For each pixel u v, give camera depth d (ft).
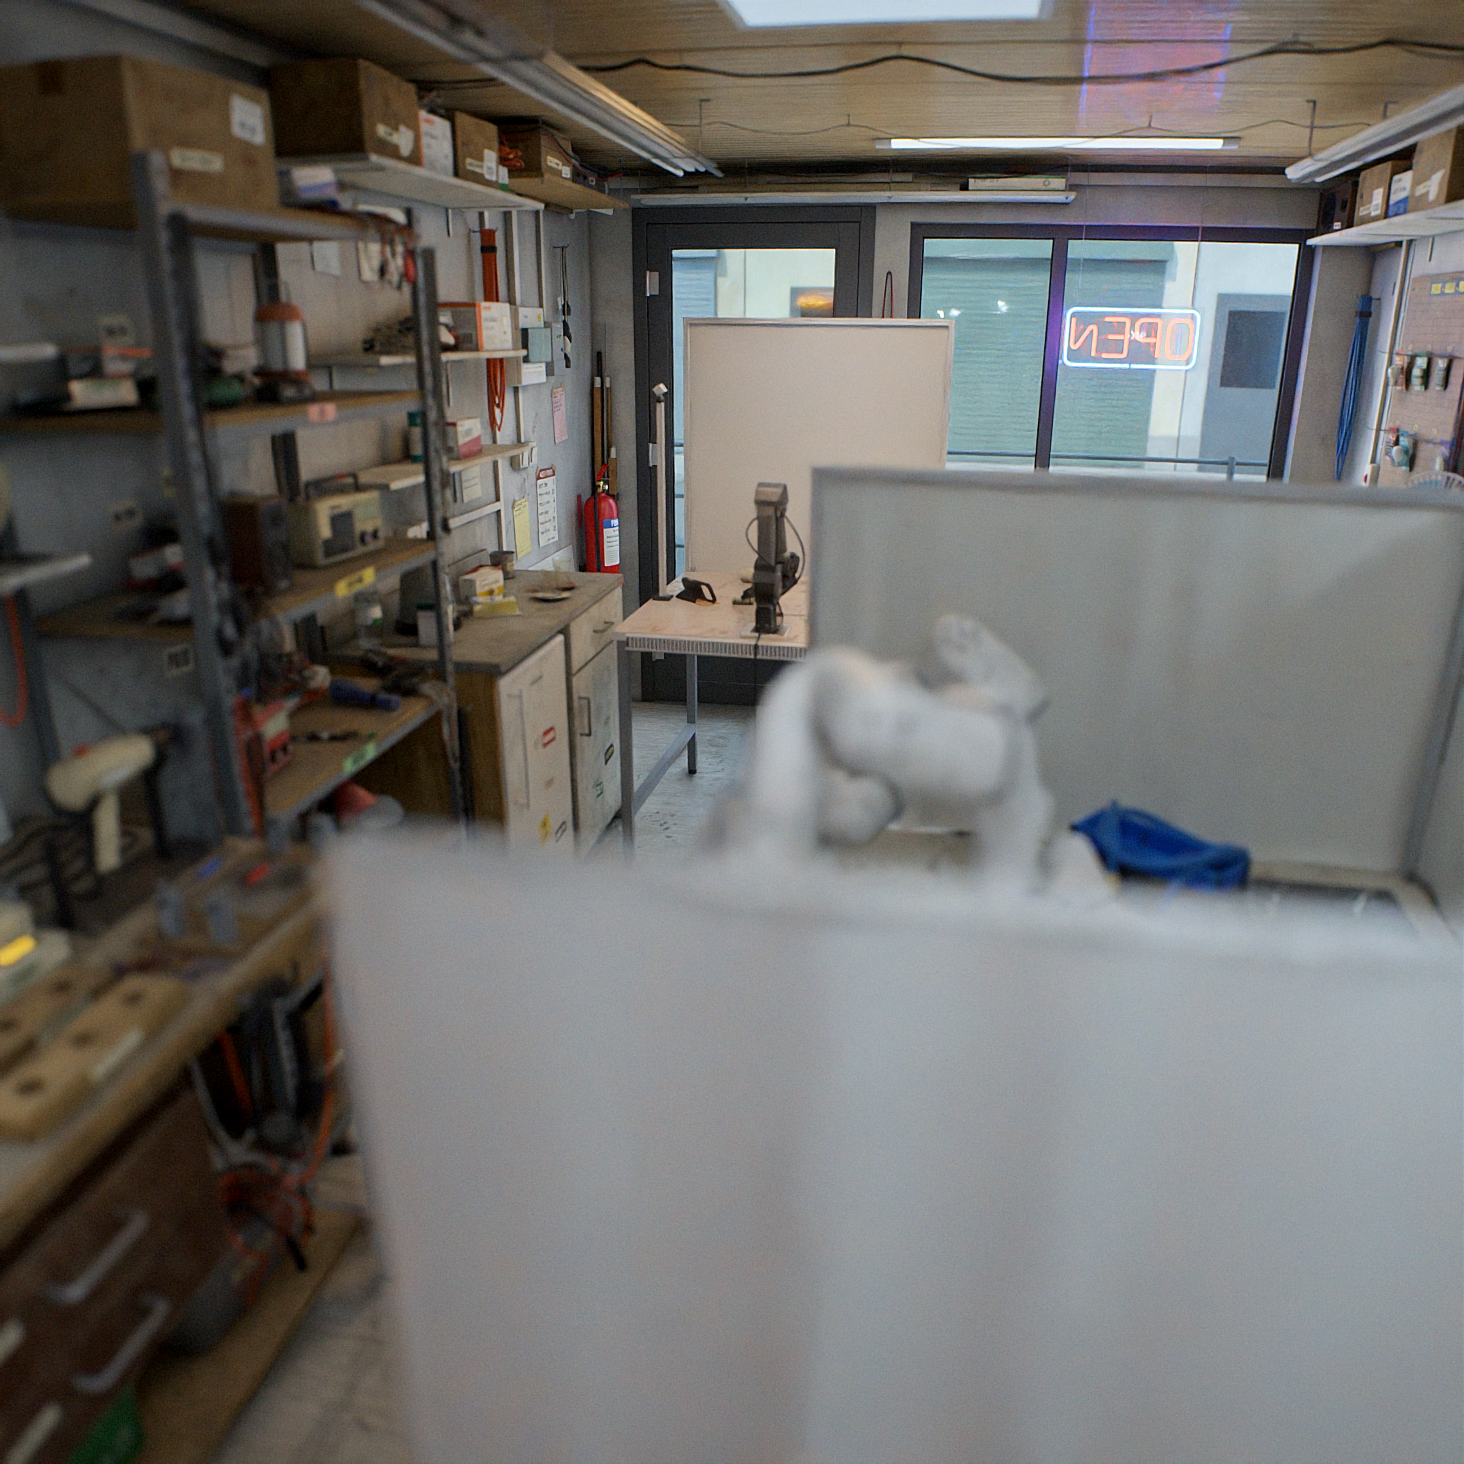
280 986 4.754
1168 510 6.228
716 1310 1.808
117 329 6.761
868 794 4.878
